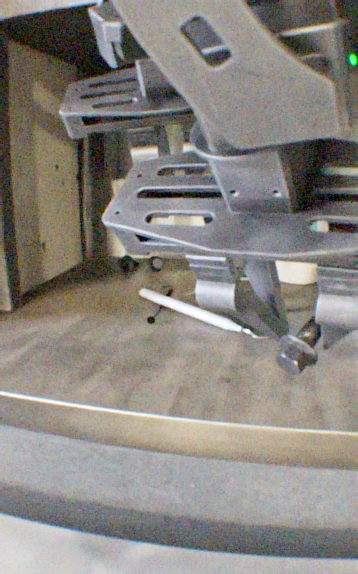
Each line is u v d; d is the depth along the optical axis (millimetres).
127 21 91
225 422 260
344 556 298
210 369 329
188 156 199
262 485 290
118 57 243
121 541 229
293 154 143
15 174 501
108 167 713
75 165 661
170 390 299
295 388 299
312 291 527
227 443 263
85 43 470
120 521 330
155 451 276
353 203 148
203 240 163
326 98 99
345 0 316
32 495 343
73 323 422
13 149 490
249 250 152
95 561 214
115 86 298
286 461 259
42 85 534
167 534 324
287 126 109
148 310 460
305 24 99
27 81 498
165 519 319
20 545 220
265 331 238
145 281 570
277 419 262
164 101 279
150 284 556
